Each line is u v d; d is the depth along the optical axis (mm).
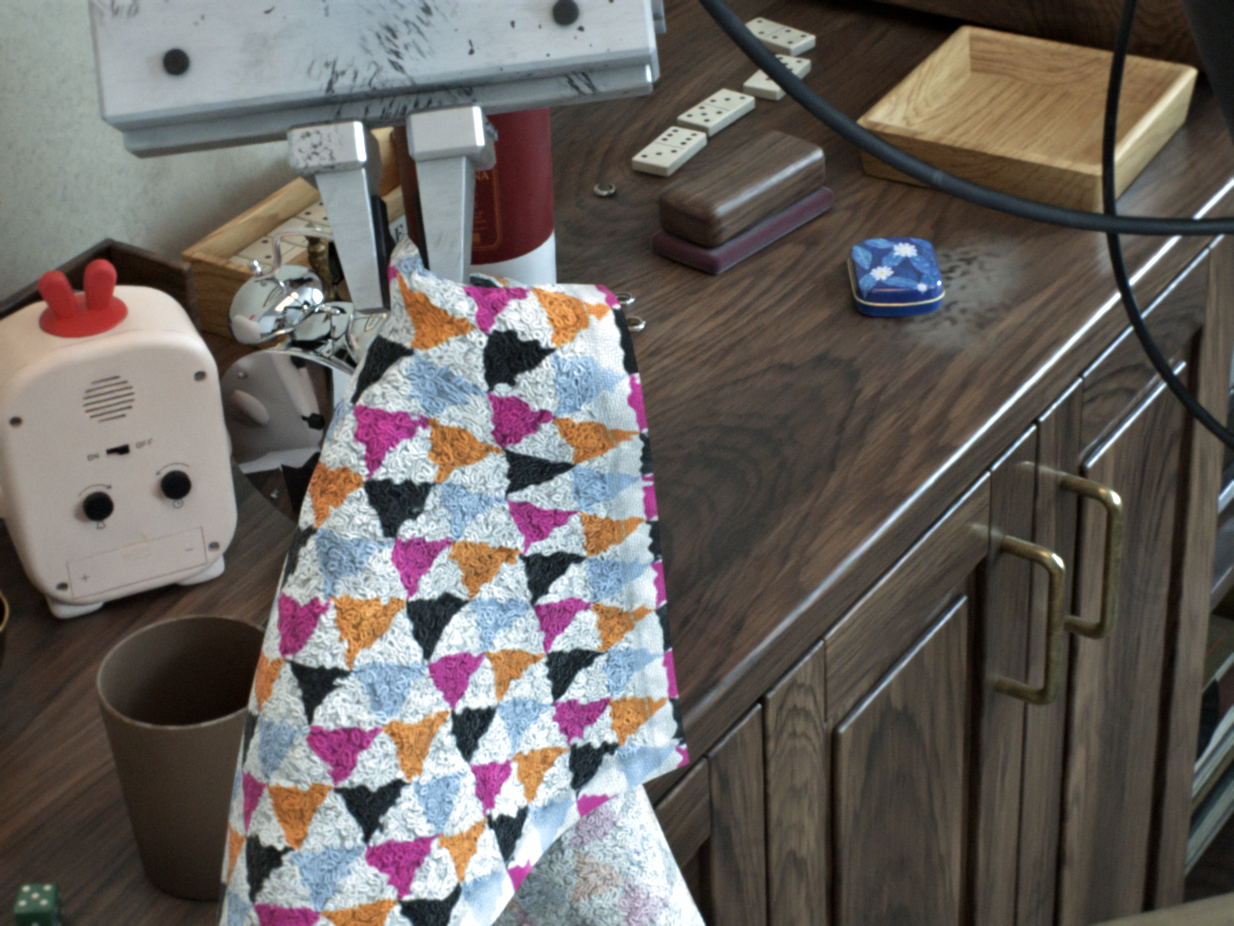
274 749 658
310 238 1246
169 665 1044
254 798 666
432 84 624
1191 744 1727
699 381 1340
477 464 645
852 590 1214
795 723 1202
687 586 1192
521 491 653
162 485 1168
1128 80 1560
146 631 1032
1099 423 1422
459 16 620
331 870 658
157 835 1016
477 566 659
